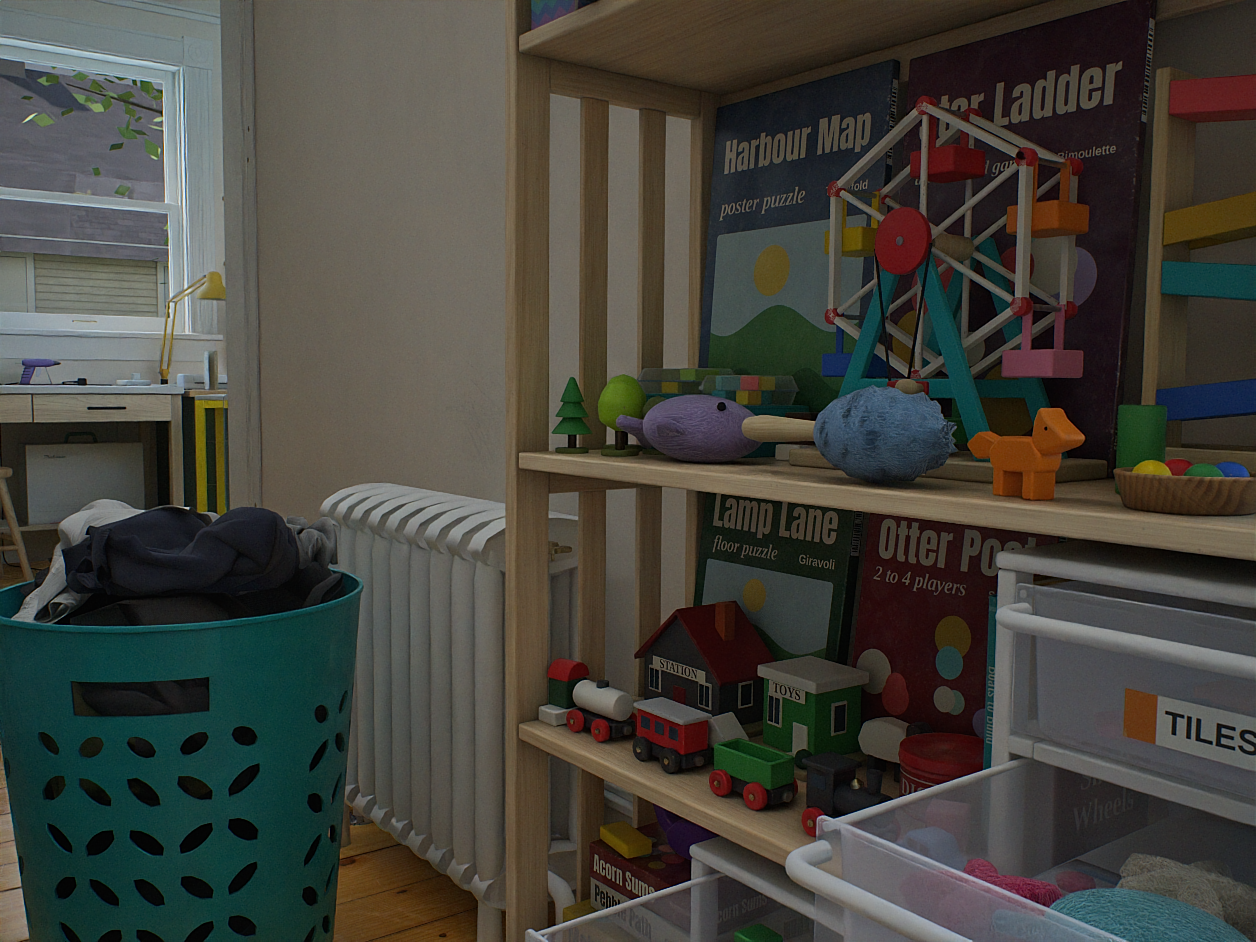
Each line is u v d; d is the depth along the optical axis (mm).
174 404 4679
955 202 1082
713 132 1373
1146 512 701
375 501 1804
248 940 1336
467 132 2008
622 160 1654
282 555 1314
